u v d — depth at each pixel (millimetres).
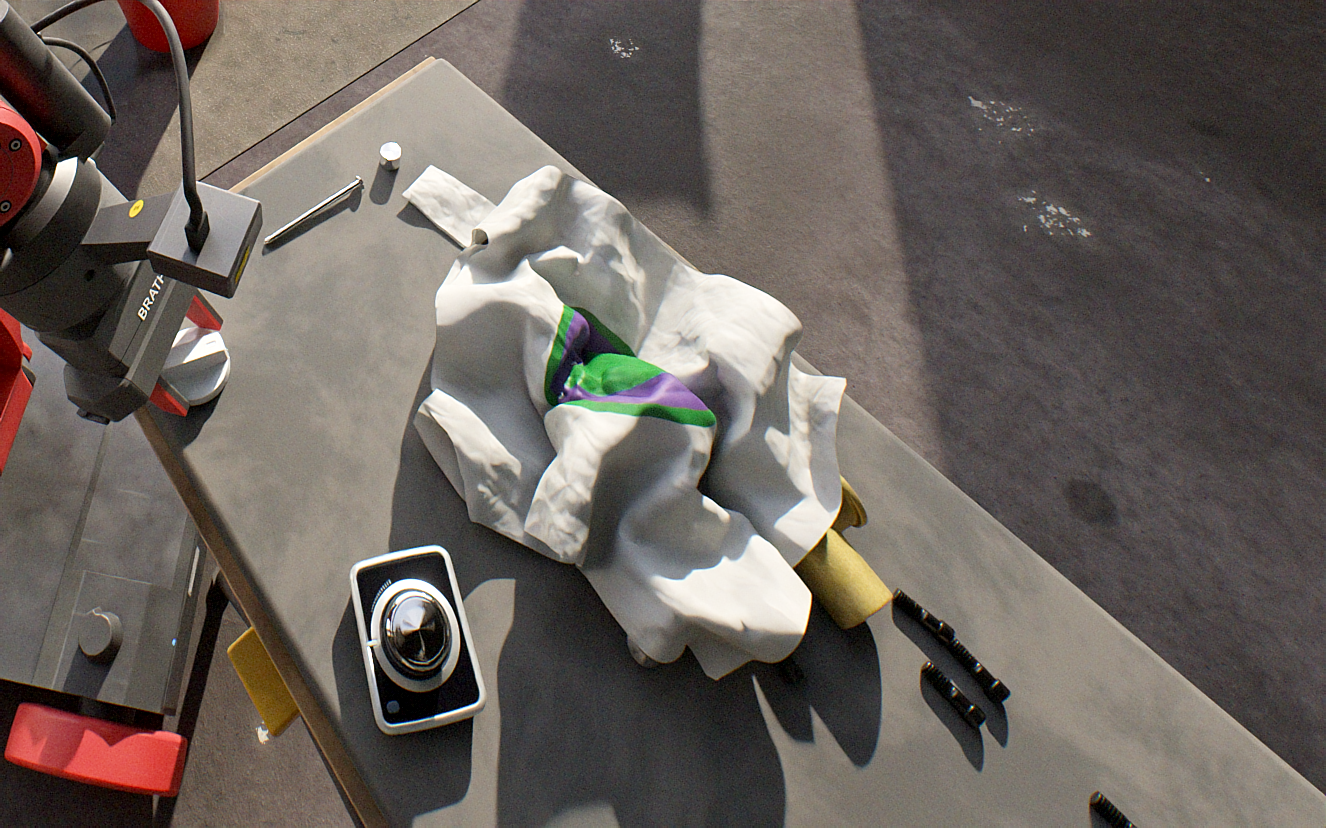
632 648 430
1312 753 904
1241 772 388
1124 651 422
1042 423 1152
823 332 1257
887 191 1424
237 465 505
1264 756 392
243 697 984
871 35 1680
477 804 394
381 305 573
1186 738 397
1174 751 394
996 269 1315
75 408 1074
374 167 654
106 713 881
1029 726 403
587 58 1673
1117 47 1626
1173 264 1306
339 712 420
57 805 925
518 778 399
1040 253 1330
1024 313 1263
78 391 460
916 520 467
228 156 1544
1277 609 994
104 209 420
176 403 504
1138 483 1095
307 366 545
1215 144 1458
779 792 391
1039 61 1611
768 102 1572
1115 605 1004
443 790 398
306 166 658
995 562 451
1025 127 1503
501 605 448
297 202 635
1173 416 1150
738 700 416
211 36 1769
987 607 437
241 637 482
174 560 929
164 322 480
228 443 514
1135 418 1151
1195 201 1382
